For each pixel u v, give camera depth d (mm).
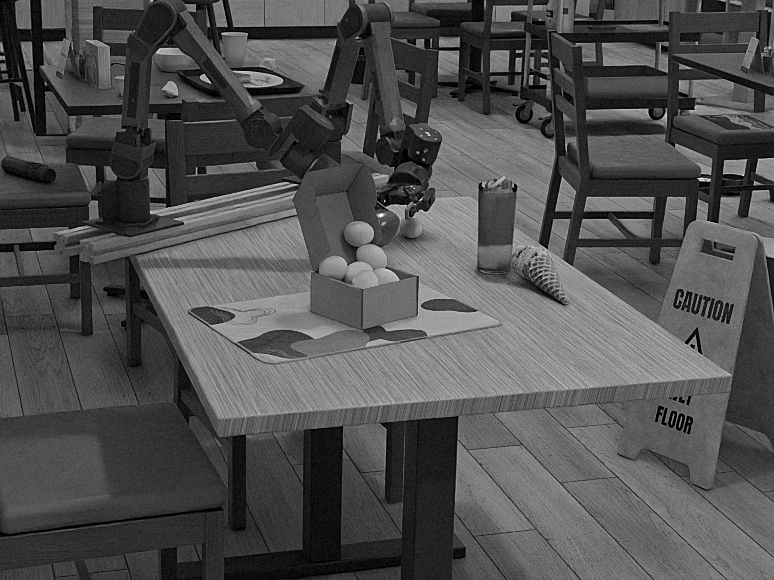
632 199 6733
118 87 4517
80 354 4604
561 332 2537
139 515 2588
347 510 3608
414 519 2521
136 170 2899
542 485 3776
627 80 8068
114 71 5007
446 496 2523
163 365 4530
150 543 2613
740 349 3962
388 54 3145
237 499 3469
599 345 2478
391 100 3141
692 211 5276
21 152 7323
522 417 4208
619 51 11230
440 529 2538
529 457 3942
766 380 3941
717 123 6002
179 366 3758
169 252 2941
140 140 2957
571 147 5524
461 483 3774
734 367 3757
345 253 2633
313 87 9352
